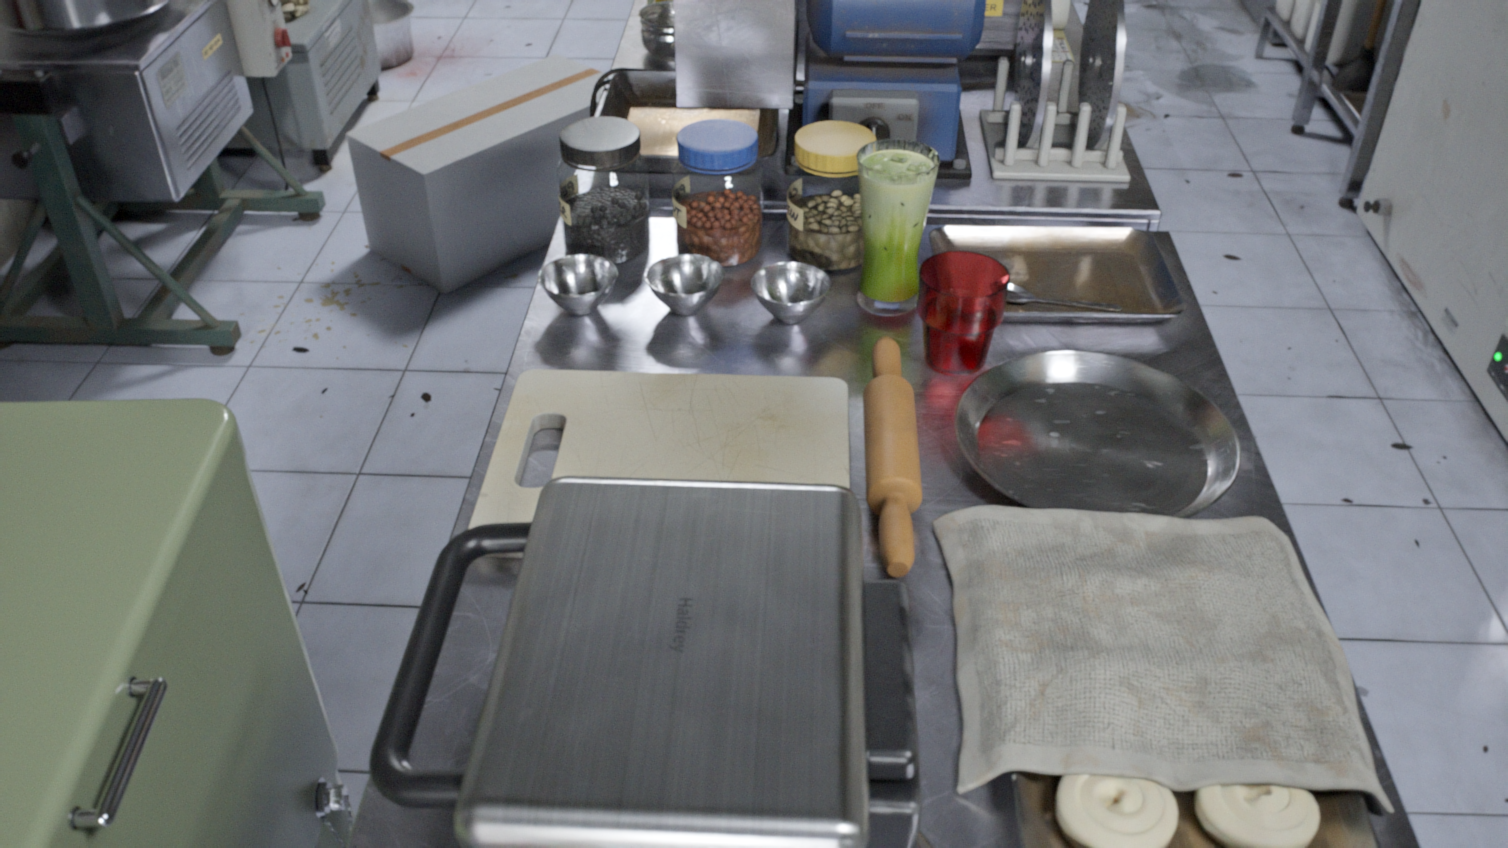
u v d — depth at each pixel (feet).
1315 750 2.703
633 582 2.686
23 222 10.089
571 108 9.731
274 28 9.396
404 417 8.339
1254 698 2.773
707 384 3.802
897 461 3.382
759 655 2.526
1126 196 4.842
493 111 9.701
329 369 8.765
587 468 3.499
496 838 2.247
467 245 9.464
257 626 3.831
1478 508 7.603
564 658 2.521
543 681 2.475
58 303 9.446
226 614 3.591
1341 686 2.906
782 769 2.312
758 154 5.085
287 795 4.053
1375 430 8.202
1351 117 10.701
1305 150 11.378
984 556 3.168
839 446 3.571
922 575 3.255
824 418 3.671
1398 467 7.910
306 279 9.690
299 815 4.162
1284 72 12.759
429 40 13.454
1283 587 3.074
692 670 2.496
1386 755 6.189
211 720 3.464
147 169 8.373
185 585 3.303
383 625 6.896
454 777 2.375
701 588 2.672
